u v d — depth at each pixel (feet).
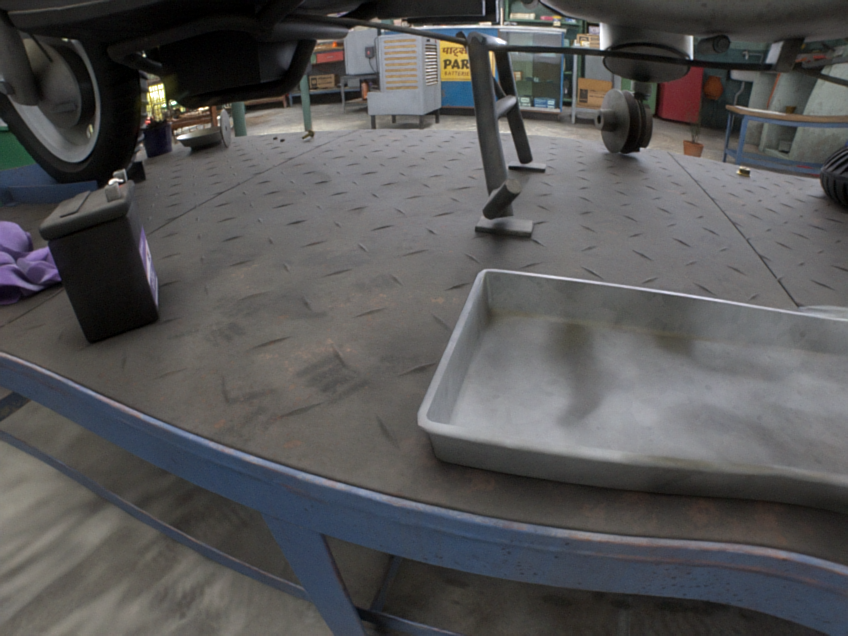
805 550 0.463
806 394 0.703
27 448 1.877
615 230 1.438
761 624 1.409
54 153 2.324
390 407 0.775
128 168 2.387
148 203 2.027
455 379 0.759
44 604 1.548
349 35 14.005
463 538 0.609
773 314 0.809
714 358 0.828
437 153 2.448
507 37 13.095
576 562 0.573
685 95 14.445
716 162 2.581
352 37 14.023
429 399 0.647
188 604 1.587
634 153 2.576
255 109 21.210
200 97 1.915
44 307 1.136
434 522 0.605
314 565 0.842
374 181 1.985
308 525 0.734
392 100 10.638
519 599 1.658
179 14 1.329
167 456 0.792
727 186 2.044
